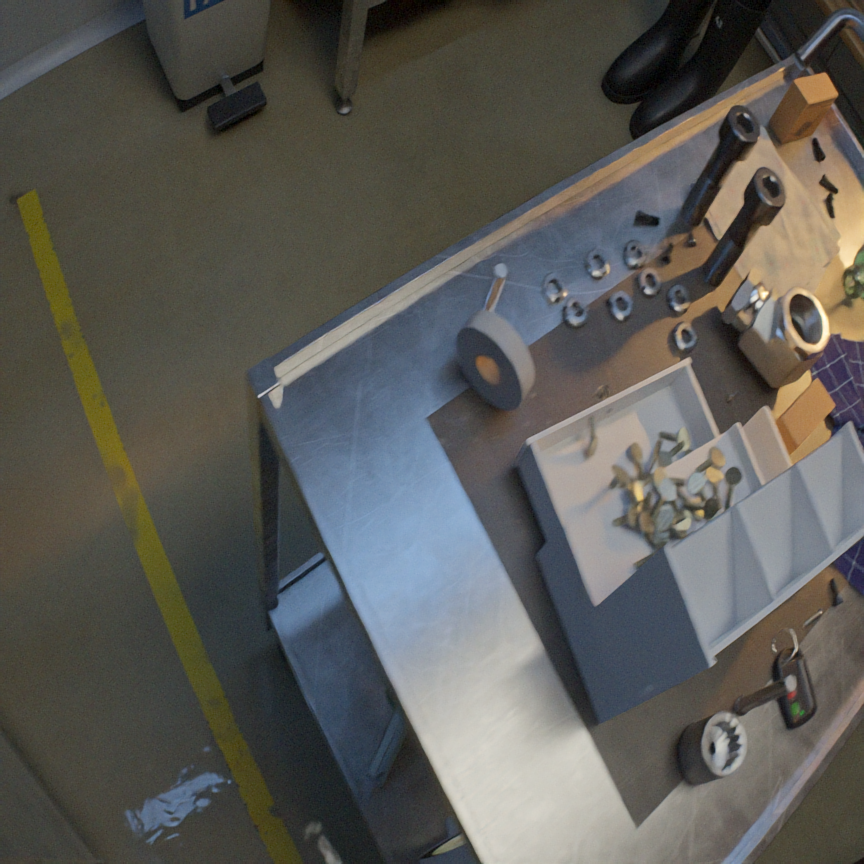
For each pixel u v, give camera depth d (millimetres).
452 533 726
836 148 1003
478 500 739
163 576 1500
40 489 1495
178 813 1371
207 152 1808
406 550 712
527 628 712
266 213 1788
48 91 1779
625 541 693
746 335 816
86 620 1441
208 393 1632
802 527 586
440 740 667
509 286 818
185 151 1798
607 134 2066
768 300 800
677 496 717
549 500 706
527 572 727
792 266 905
